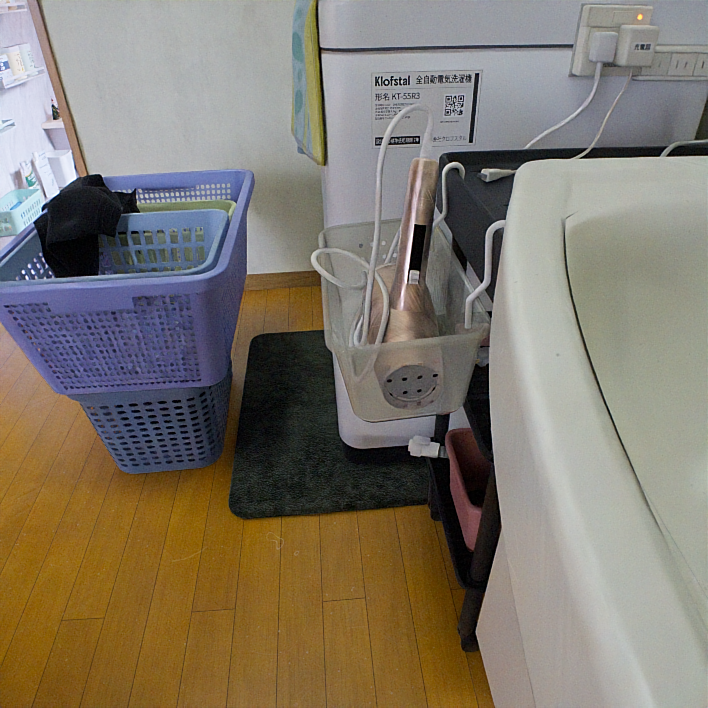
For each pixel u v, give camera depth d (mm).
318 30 663
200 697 779
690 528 274
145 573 951
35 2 1267
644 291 310
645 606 100
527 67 678
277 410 1281
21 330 818
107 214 959
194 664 819
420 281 532
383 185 757
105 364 881
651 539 113
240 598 910
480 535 656
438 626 862
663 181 325
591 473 128
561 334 178
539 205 276
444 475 888
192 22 1338
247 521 1042
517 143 736
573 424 142
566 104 709
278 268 1778
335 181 763
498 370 212
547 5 635
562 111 714
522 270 216
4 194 2400
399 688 786
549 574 127
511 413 176
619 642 96
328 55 667
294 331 1595
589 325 291
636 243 298
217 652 835
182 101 1448
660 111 723
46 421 1291
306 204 1655
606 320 302
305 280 1805
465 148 734
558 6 637
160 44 1361
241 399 1345
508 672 593
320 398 1314
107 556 980
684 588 109
